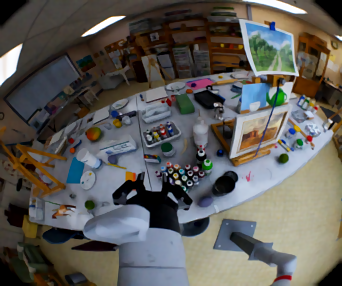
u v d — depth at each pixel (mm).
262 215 894
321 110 1393
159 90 1326
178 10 1284
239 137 467
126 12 1144
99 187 730
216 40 1967
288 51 192
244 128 449
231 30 1458
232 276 507
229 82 1175
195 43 2207
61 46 1361
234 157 581
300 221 638
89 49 2667
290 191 923
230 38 1786
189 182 552
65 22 492
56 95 2347
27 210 1203
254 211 953
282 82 251
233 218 977
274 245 605
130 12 1212
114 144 772
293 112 760
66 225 556
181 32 1993
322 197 639
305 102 682
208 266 679
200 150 571
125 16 1395
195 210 545
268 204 943
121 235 80
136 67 3005
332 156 835
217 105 828
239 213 992
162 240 90
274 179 524
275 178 525
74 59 2376
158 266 60
